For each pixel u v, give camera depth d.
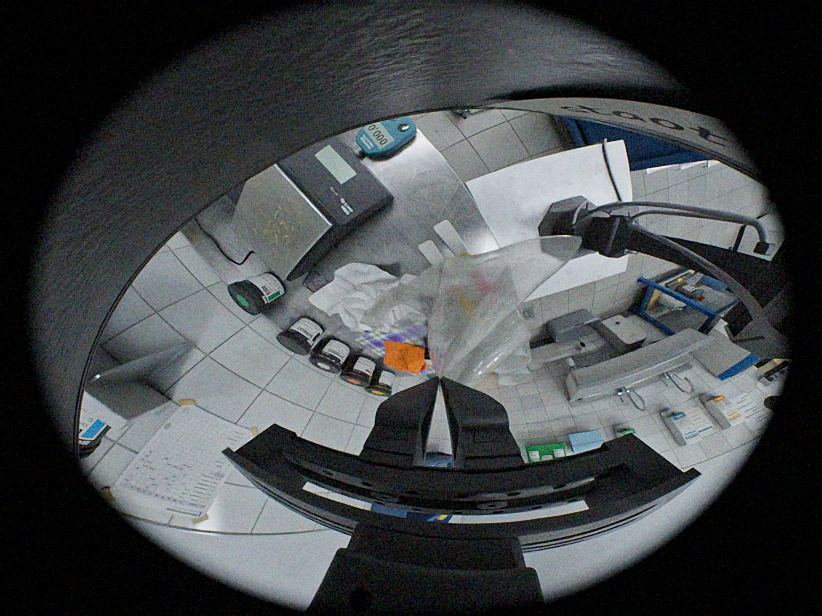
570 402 0.822
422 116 0.458
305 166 0.140
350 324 0.315
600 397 0.688
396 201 0.209
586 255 0.303
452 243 0.237
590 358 0.985
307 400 0.402
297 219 0.183
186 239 0.232
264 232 0.202
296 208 0.171
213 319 0.280
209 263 0.290
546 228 0.287
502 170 0.229
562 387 0.972
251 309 0.311
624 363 0.562
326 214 0.187
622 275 0.800
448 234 0.228
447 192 0.188
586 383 0.658
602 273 0.318
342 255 0.292
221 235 0.285
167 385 0.129
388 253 0.276
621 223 0.134
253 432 0.225
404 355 0.475
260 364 0.345
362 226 0.246
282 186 0.147
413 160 0.160
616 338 0.831
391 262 0.288
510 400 1.174
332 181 0.158
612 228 0.157
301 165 0.138
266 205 0.168
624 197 0.167
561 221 0.255
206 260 0.282
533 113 0.316
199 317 0.248
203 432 0.138
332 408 0.452
